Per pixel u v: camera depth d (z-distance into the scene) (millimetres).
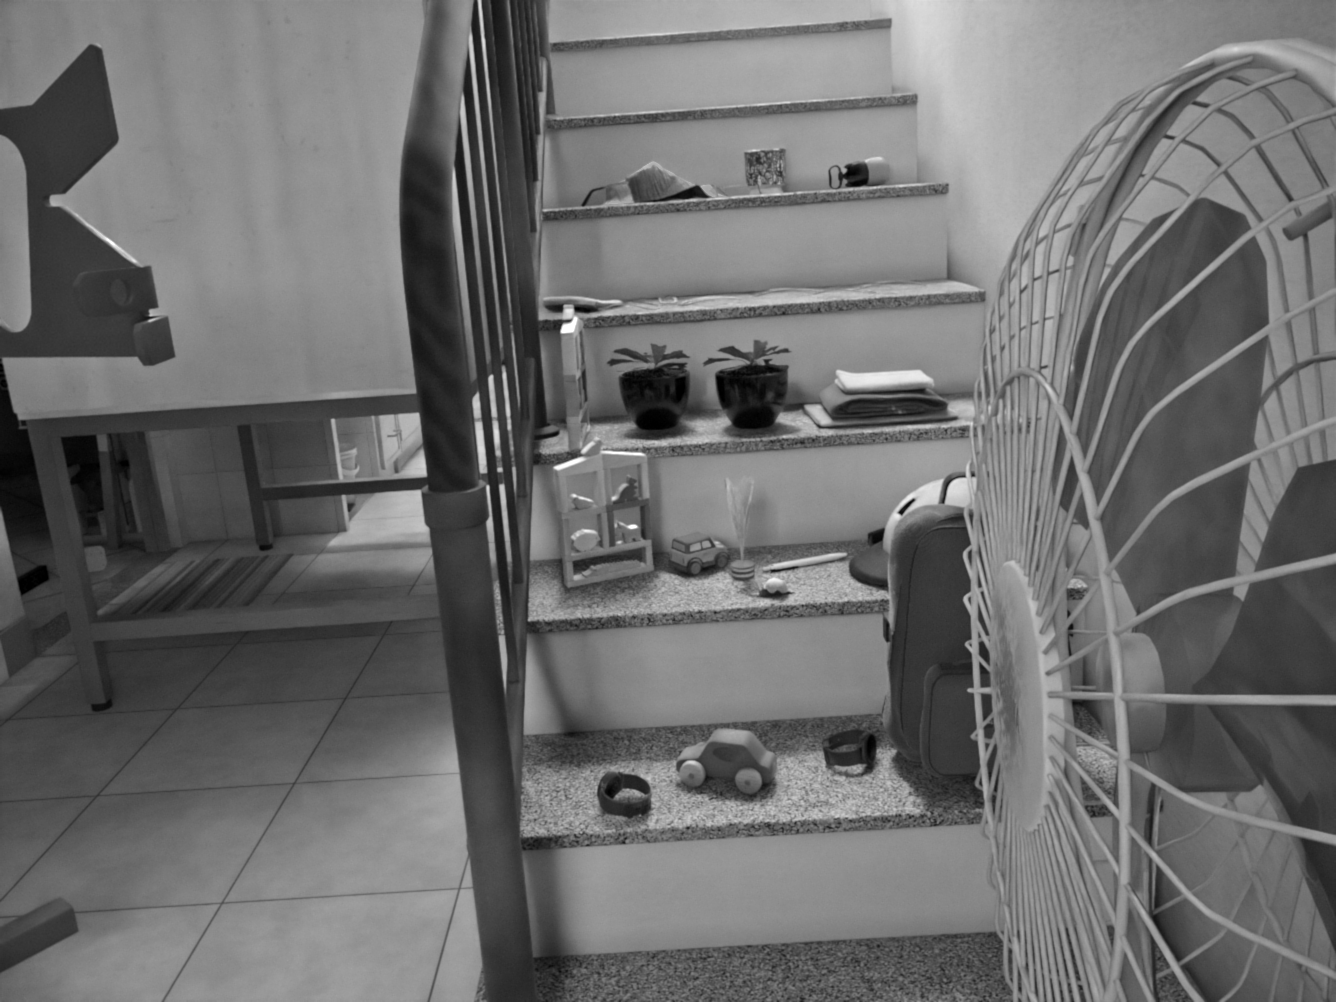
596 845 1383
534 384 1826
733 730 1474
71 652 3101
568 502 1815
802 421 1879
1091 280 523
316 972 1725
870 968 1380
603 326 1983
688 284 2229
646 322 1980
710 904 1421
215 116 2342
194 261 2416
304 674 2843
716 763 1457
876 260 2218
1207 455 403
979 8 2033
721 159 2413
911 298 1969
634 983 1382
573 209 2178
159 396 2488
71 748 2527
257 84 2327
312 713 2618
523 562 1593
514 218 1799
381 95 2330
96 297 975
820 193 2170
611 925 1429
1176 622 384
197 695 2762
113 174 2362
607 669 1614
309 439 3995
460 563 1133
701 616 1578
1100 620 1636
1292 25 1066
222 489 4043
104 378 2487
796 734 1588
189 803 2252
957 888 1415
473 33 1501
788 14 2814
